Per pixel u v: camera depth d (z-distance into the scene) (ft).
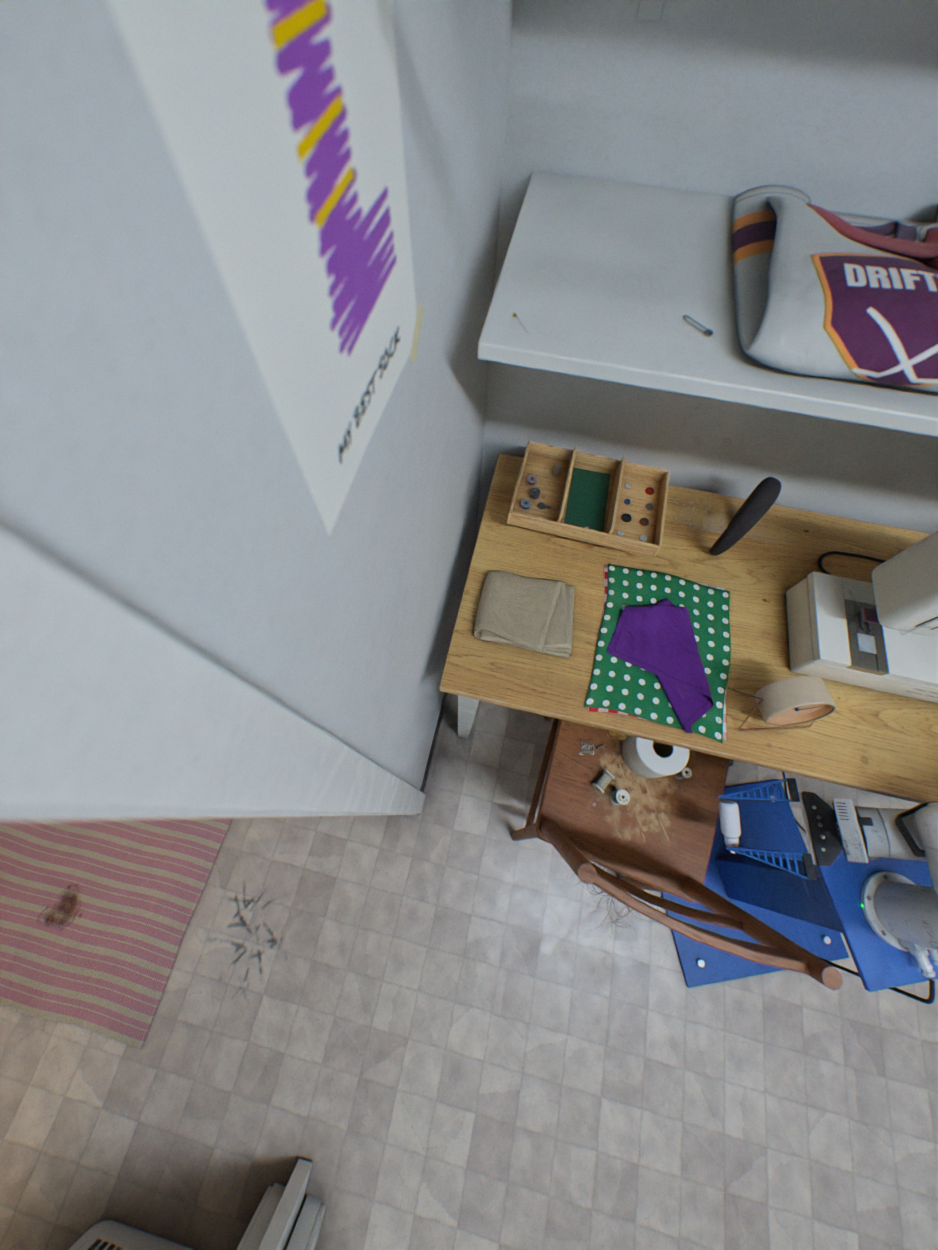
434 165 1.161
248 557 0.713
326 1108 3.828
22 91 0.319
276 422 0.710
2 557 0.332
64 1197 3.613
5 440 0.354
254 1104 3.836
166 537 0.537
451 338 1.746
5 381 0.345
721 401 2.762
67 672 0.403
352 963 4.222
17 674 0.360
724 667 2.820
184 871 4.486
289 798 0.991
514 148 1.951
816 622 2.656
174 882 4.449
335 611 1.139
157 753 0.541
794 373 1.508
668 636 2.878
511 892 4.453
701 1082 3.907
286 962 4.222
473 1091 3.876
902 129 1.661
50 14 0.325
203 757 0.637
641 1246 3.527
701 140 1.802
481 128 1.530
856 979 4.196
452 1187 3.648
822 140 1.729
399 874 4.508
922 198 1.805
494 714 5.133
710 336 1.577
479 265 1.971
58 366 0.380
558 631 2.875
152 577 0.529
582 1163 3.707
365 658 1.505
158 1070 3.918
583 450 3.351
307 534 0.897
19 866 4.495
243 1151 3.723
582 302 1.644
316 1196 3.624
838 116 1.668
